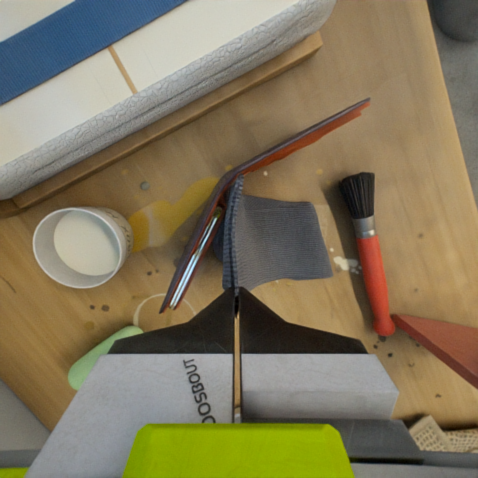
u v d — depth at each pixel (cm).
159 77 15.3
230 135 24.2
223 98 21.8
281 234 25.9
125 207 25.2
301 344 7.8
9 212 22.4
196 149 24.3
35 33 14.3
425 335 25.8
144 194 25.0
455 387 33.1
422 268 28.8
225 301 11.2
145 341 7.9
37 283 26.5
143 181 24.7
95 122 15.9
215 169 24.8
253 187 25.5
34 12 14.2
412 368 32.0
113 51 14.8
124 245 22.1
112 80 15.2
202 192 25.2
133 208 25.2
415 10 22.7
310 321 29.5
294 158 25.0
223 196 21.7
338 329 30.0
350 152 25.2
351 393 6.1
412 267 28.7
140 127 19.8
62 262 23.5
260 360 6.9
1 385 28.8
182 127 23.7
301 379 6.4
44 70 14.7
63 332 28.0
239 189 13.4
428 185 26.5
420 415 33.9
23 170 16.6
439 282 29.3
